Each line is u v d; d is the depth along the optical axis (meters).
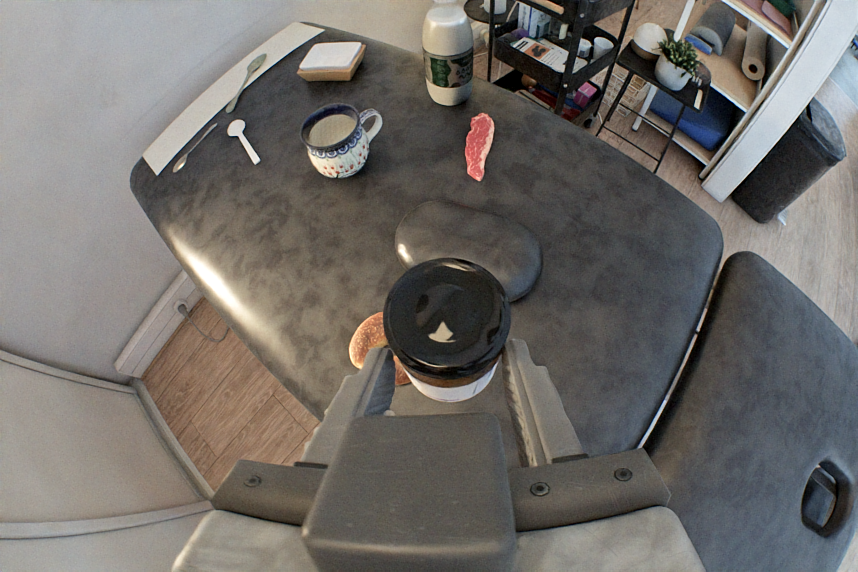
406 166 0.584
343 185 0.580
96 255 0.830
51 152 0.532
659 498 0.060
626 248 0.509
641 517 0.056
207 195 0.604
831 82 1.799
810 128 0.747
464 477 0.053
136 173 0.669
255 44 0.894
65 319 0.797
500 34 1.122
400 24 1.297
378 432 0.067
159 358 1.248
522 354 0.164
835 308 1.078
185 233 0.583
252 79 0.720
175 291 1.183
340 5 1.021
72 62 0.451
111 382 1.110
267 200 0.584
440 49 0.505
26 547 0.214
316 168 0.544
